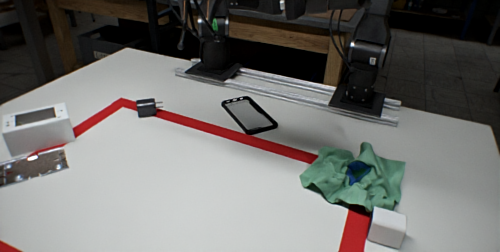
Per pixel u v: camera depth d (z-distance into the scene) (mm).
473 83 2829
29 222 534
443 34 3977
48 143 693
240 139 748
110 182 618
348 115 848
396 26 4174
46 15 3887
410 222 564
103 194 592
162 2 1802
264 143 738
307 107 879
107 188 605
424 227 556
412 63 3153
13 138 652
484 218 577
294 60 2096
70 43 2358
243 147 724
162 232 529
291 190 619
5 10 3717
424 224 561
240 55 2575
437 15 3967
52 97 875
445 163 702
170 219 551
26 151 677
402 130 803
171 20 1899
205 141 737
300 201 596
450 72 3009
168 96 902
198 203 583
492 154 735
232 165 672
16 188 596
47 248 496
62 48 2341
